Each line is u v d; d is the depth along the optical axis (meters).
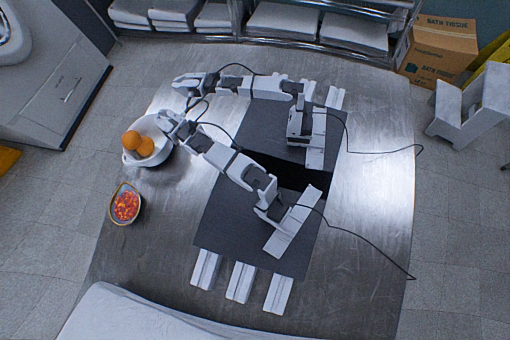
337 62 0.704
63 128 1.526
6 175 1.507
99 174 1.520
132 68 1.819
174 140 0.380
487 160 1.613
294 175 0.542
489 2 1.486
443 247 1.414
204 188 0.579
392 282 0.523
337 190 0.583
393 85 0.686
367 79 0.687
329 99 0.610
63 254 1.350
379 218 0.565
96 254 0.523
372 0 1.266
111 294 0.405
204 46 0.724
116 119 1.657
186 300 0.504
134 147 0.522
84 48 1.567
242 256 0.492
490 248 1.410
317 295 0.515
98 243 0.532
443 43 1.411
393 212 0.570
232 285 0.480
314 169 0.547
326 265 0.534
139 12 1.706
